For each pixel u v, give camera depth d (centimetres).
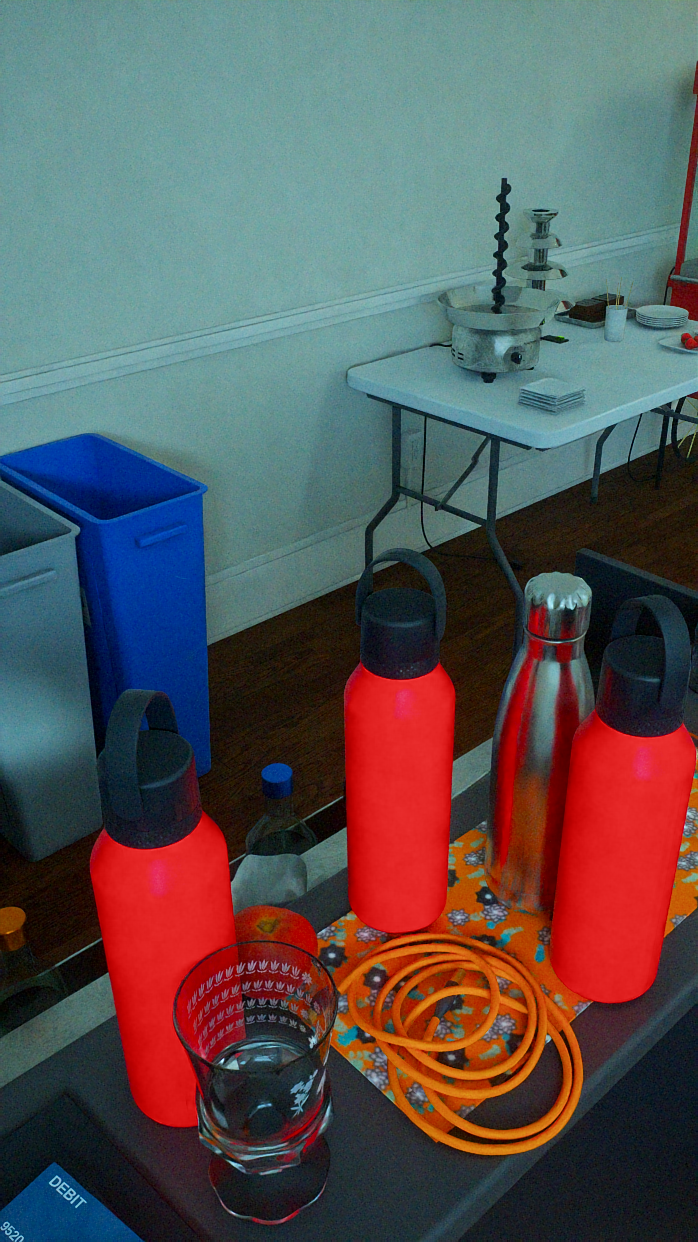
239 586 318.9
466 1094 63.6
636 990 69.5
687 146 393.0
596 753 61.9
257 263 282.5
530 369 305.7
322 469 326.4
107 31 233.2
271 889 109.8
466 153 319.1
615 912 65.7
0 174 228.9
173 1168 60.7
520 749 69.6
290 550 328.5
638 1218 111.6
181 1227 57.3
